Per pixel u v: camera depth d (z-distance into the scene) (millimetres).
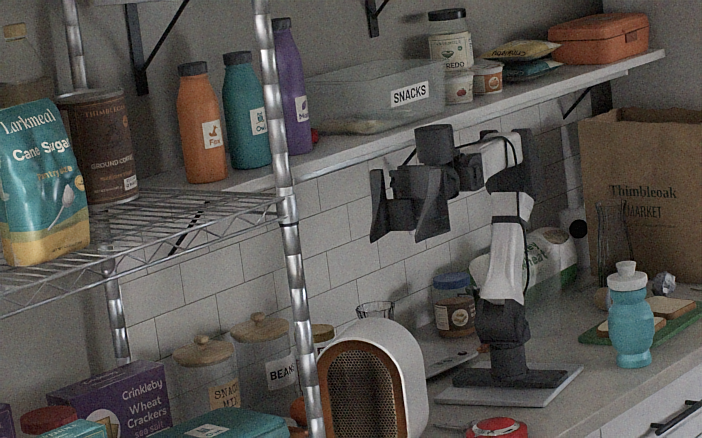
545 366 2981
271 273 3028
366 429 2568
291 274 2404
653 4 3701
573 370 2937
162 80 2816
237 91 2714
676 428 3013
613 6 3770
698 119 3531
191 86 2641
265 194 2414
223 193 2470
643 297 2918
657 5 3695
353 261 3203
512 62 3368
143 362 2621
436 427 2767
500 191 2946
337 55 3157
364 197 3219
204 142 2649
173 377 2851
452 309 3245
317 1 3107
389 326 2594
